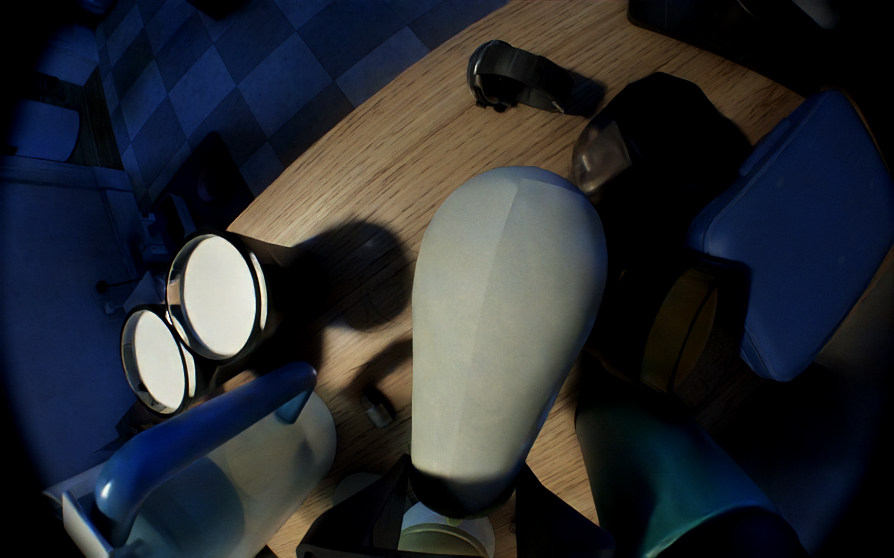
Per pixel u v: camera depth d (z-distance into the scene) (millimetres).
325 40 1243
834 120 186
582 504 303
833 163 189
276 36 1274
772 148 214
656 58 277
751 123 266
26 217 816
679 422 184
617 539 135
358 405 330
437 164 310
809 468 196
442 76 306
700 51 269
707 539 94
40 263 826
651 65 278
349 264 325
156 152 1389
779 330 204
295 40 1262
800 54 239
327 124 1252
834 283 194
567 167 295
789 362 203
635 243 289
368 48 1219
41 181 912
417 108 311
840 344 269
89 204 1155
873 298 261
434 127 309
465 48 302
